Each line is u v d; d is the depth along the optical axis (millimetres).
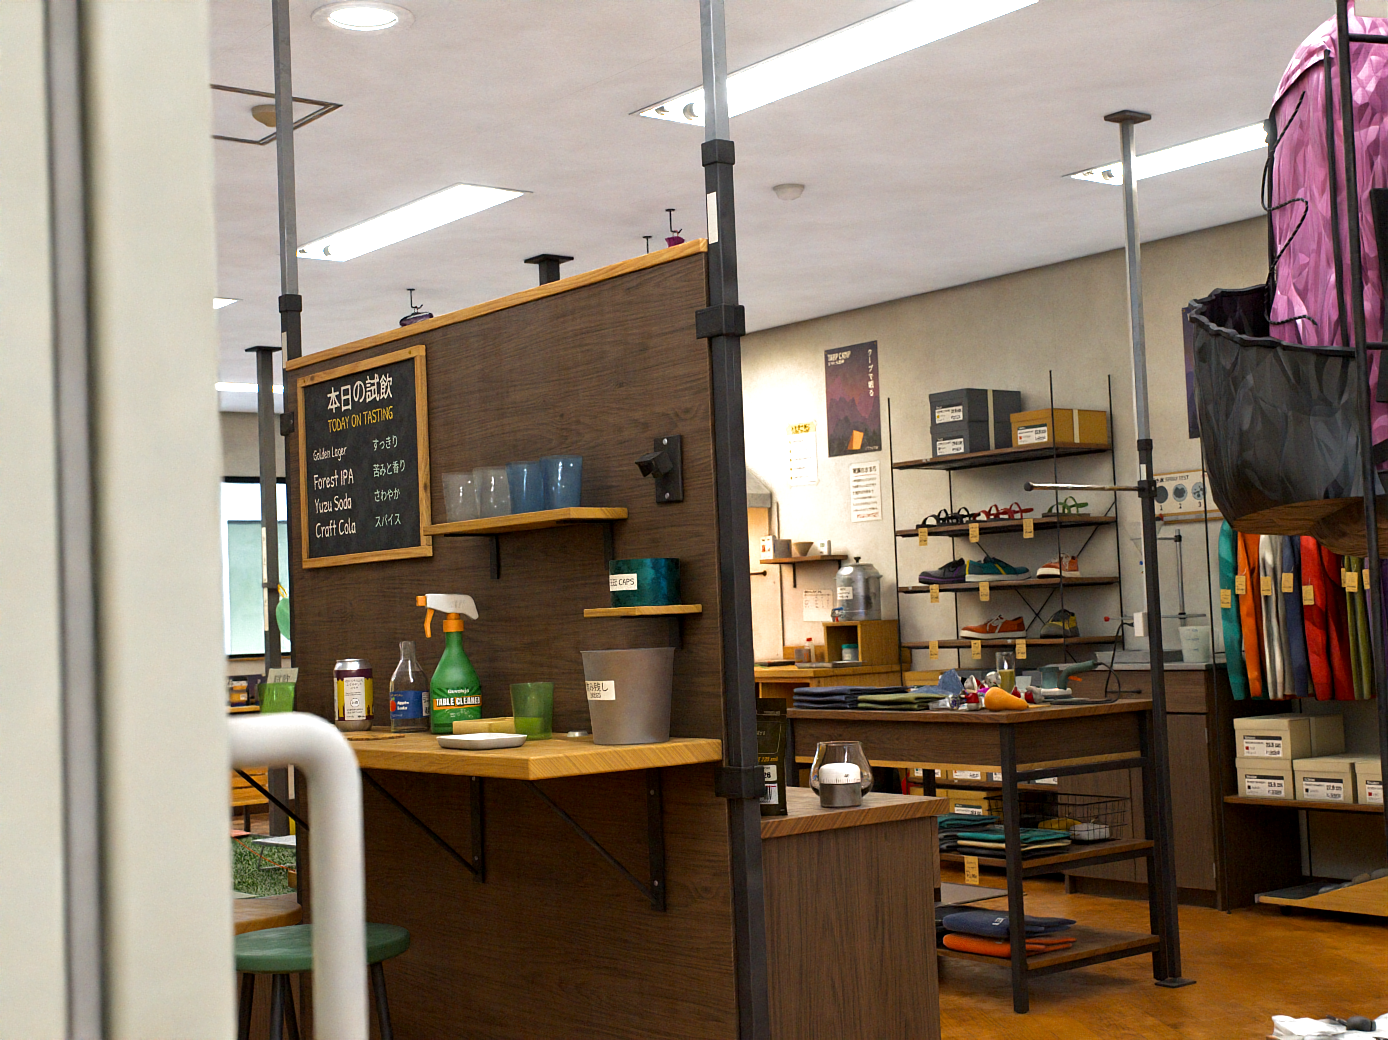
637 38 4537
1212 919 6356
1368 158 1532
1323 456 1482
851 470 8700
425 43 4511
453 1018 3138
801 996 2650
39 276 423
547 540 2920
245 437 11699
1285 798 6331
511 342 3003
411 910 3249
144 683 431
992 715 5058
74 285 434
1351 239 1379
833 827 2694
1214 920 6335
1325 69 1559
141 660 431
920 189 6284
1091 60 4882
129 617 430
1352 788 6135
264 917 3124
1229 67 5004
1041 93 5174
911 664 8392
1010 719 5025
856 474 8673
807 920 2667
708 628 2604
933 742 5273
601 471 2806
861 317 8653
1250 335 1656
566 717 2878
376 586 3351
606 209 6389
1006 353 7951
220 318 8254
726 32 4519
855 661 8343
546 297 2925
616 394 2776
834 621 8340
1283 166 1606
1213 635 6510
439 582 3178
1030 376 7845
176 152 445
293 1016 3209
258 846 5770
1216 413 1545
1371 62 1555
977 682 5221
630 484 2748
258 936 2928
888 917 2765
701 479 2617
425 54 4596
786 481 9064
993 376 8008
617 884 2772
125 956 425
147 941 428
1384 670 1360
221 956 439
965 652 8133
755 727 2572
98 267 434
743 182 6076
